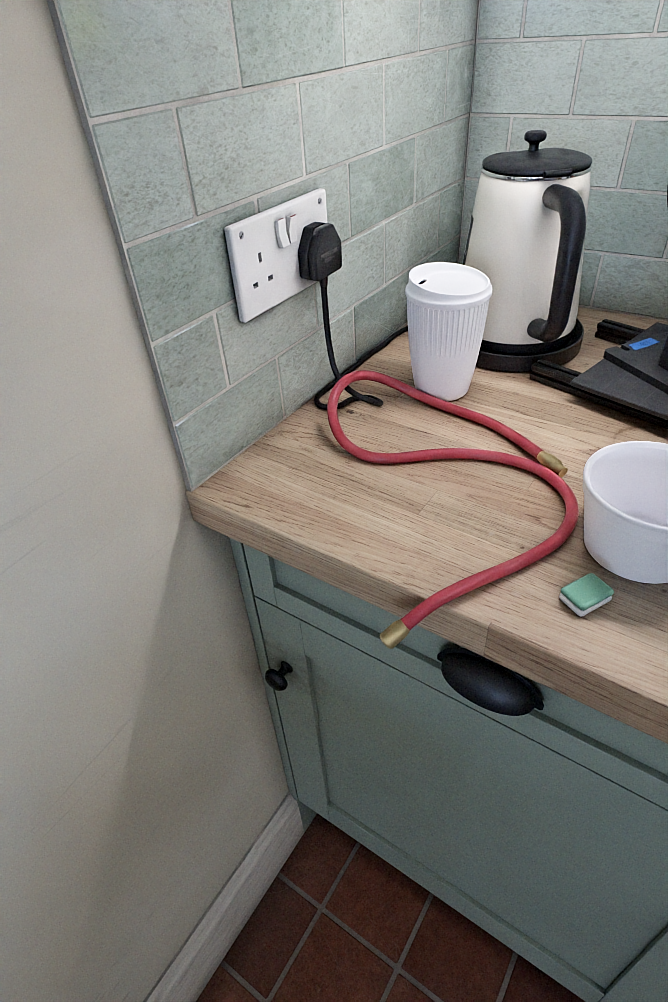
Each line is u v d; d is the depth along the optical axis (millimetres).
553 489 565
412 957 1034
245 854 1025
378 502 564
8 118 358
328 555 515
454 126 795
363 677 689
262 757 955
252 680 842
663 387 636
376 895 1107
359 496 573
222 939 1015
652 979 706
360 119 624
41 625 500
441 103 748
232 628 752
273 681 764
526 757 592
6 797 530
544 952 850
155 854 775
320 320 681
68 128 388
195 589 661
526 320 709
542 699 538
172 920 877
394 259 776
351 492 578
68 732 568
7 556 452
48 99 373
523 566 483
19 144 367
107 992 788
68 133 389
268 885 1120
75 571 511
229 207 514
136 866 747
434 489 575
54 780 574
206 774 819
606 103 728
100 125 397
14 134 363
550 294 695
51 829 593
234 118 487
